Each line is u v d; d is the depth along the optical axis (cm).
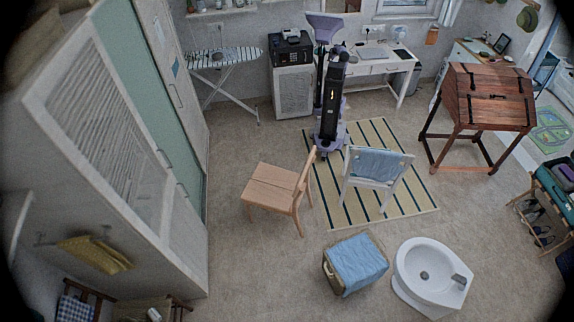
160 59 180.4
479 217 241.8
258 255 225.0
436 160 262.5
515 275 203.5
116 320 150.8
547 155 290.1
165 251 134.8
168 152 182.3
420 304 182.4
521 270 205.7
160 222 136.7
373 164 189.7
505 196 255.6
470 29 325.7
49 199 84.6
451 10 284.1
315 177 276.7
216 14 246.9
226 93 311.1
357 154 186.2
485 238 227.7
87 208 92.4
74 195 85.6
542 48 252.3
